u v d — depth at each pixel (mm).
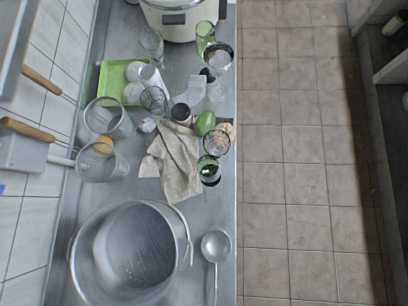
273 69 1667
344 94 1580
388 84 1438
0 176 467
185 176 696
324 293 1295
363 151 1475
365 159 1462
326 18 1741
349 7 1751
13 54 257
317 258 1342
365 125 1516
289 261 1348
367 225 1366
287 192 1446
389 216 1322
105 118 779
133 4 883
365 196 1407
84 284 479
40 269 578
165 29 735
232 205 678
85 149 631
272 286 1323
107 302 479
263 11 1798
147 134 753
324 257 1340
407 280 1171
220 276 633
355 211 1390
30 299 549
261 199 1447
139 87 760
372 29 1543
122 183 719
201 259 647
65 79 658
